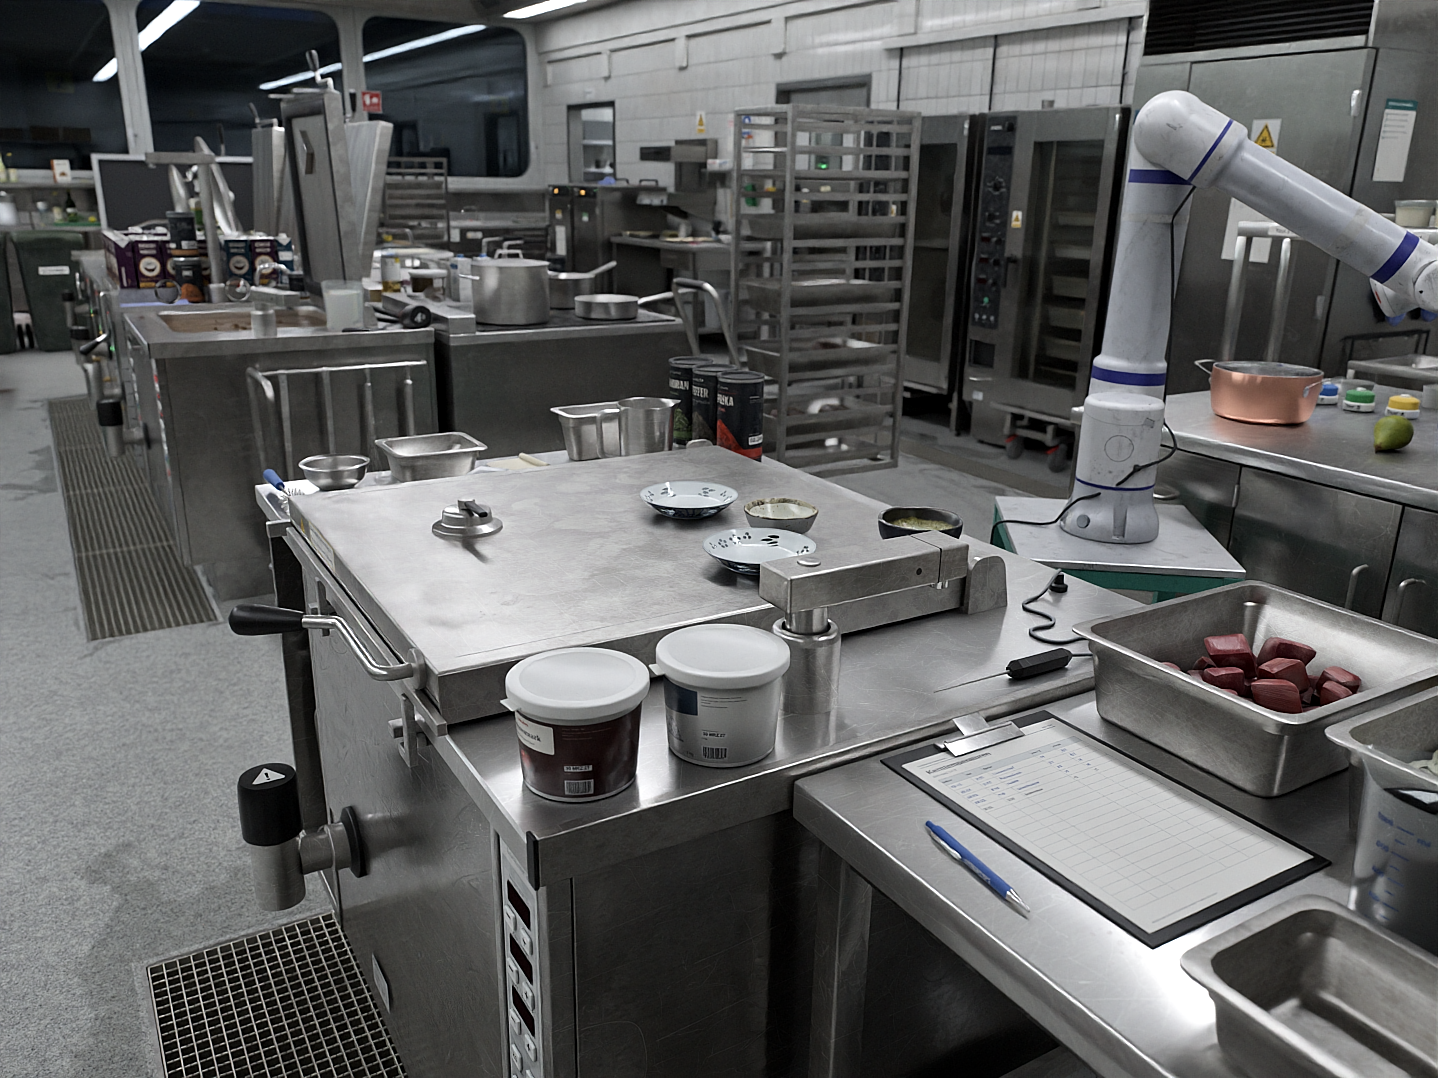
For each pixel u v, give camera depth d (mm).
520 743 1057
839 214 4491
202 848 2531
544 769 1038
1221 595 1327
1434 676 1111
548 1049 1064
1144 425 2261
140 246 4634
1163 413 2287
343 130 3956
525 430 4286
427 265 5546
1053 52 6629
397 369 4043
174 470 3757
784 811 1128
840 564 1209
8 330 8893
